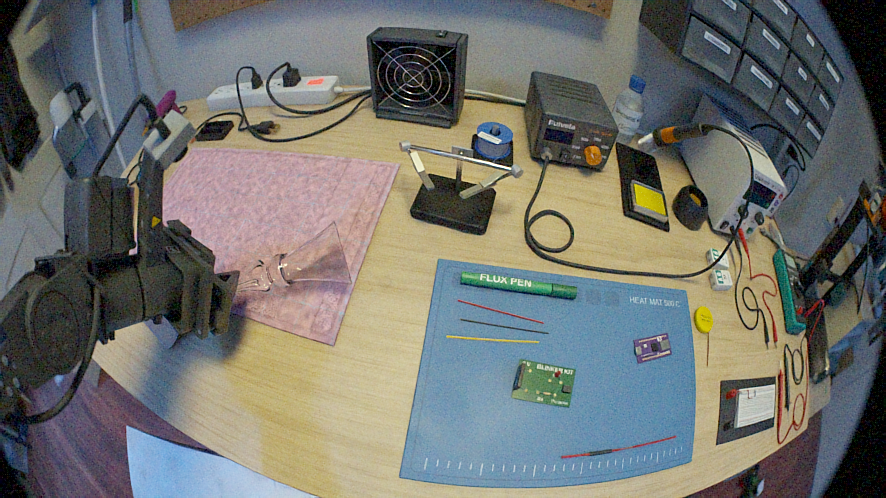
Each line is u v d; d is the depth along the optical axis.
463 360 0.319
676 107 0.478
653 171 0.467
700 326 0.317
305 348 0.327
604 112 0.414
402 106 0.523
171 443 0.318
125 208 0.174
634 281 0.366
